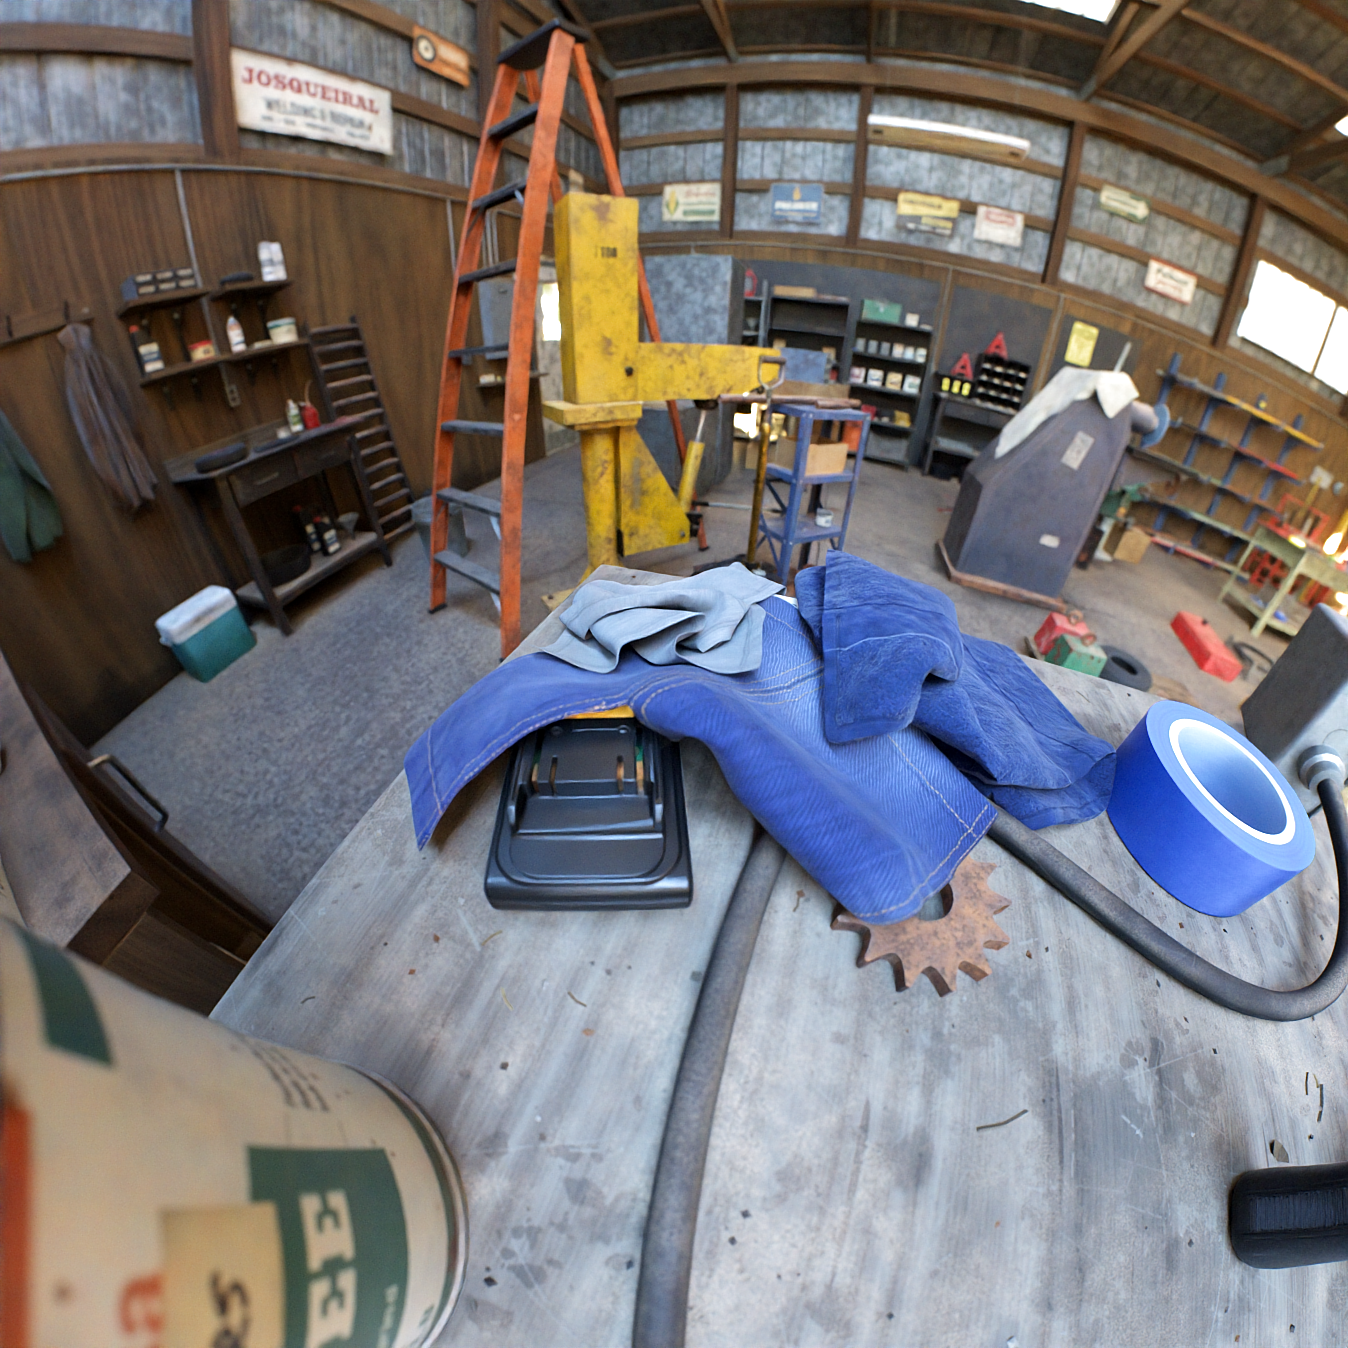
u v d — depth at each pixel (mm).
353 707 1657
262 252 1335
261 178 1198
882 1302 69
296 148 1333
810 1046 130
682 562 2599
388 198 1874
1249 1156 66
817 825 150
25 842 204
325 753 1473
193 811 1227
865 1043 129
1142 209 2284
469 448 3516
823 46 2331
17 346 672
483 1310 68
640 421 2574
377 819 191
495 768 217
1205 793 147
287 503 2182
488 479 3875
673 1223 83
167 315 1178
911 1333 61
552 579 2428
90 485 1161
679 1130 103
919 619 198
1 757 262
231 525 1607
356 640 2004
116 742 1425
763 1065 126
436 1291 61
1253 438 2964
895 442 4625
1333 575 1955
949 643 188
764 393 3461
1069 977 137
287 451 1738
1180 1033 110
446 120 1957
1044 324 3450
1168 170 1893
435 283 2524
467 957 150
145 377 1159
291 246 1542
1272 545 2353
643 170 3773
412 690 1741
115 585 1390
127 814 496
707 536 2901
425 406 2921
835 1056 127
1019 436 2111
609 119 3305
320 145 1423
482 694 219
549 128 950
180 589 1713
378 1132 79
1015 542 2331
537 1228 87
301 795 1328
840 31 2105
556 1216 91
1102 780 197
